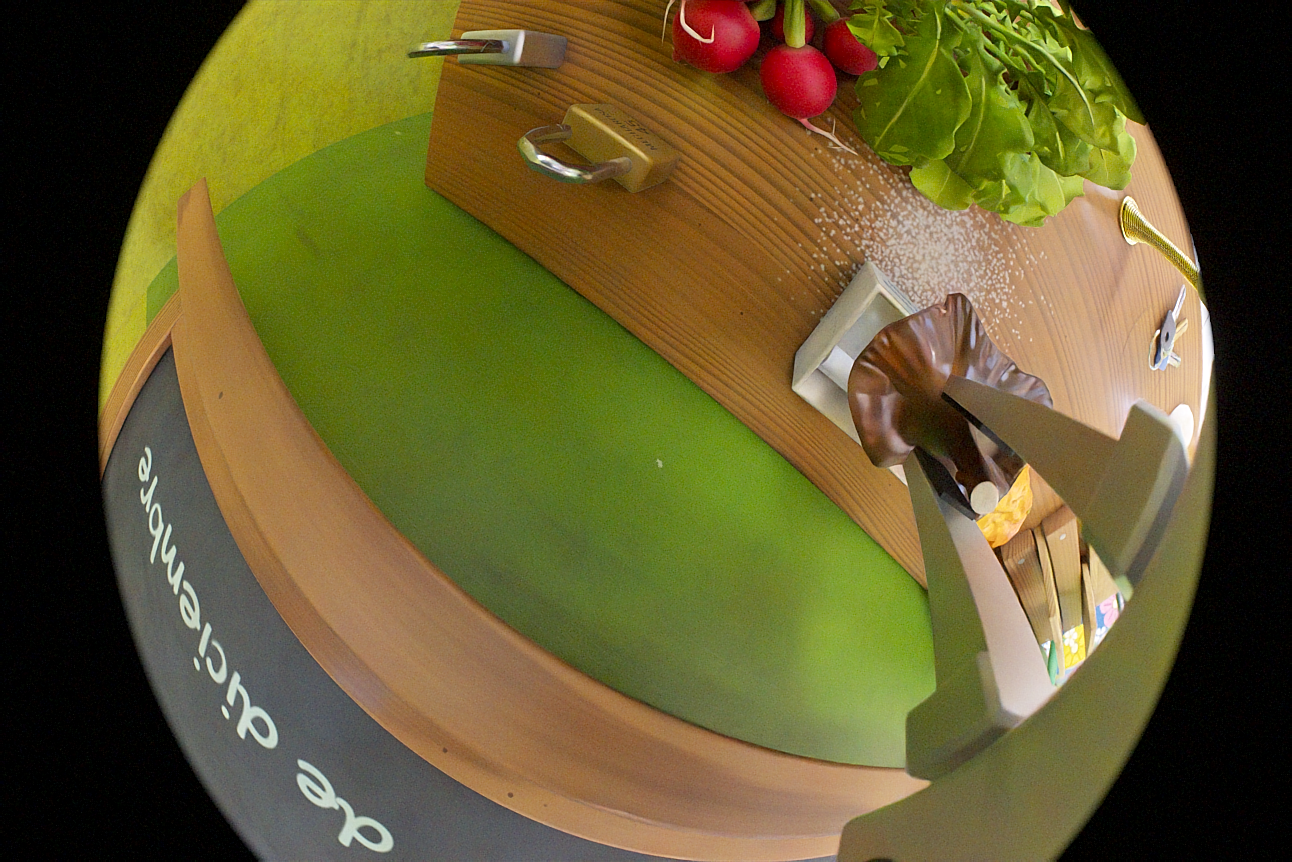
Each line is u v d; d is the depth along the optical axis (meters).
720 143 0.125
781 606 0.172
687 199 0.147
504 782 0.060
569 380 0.178
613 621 0.131
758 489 0.206
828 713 0.149
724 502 0.188
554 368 0.177
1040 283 0.085
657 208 0.155
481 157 0.164
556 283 0.208
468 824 0.051
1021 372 0.076
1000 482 0.092
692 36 0.075
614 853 0.062
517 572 0.122
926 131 0.062
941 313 0.094
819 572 0.198
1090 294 0.065
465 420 0.140
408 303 0.149
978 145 0.053
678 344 0.202
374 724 0.054
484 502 0.129
